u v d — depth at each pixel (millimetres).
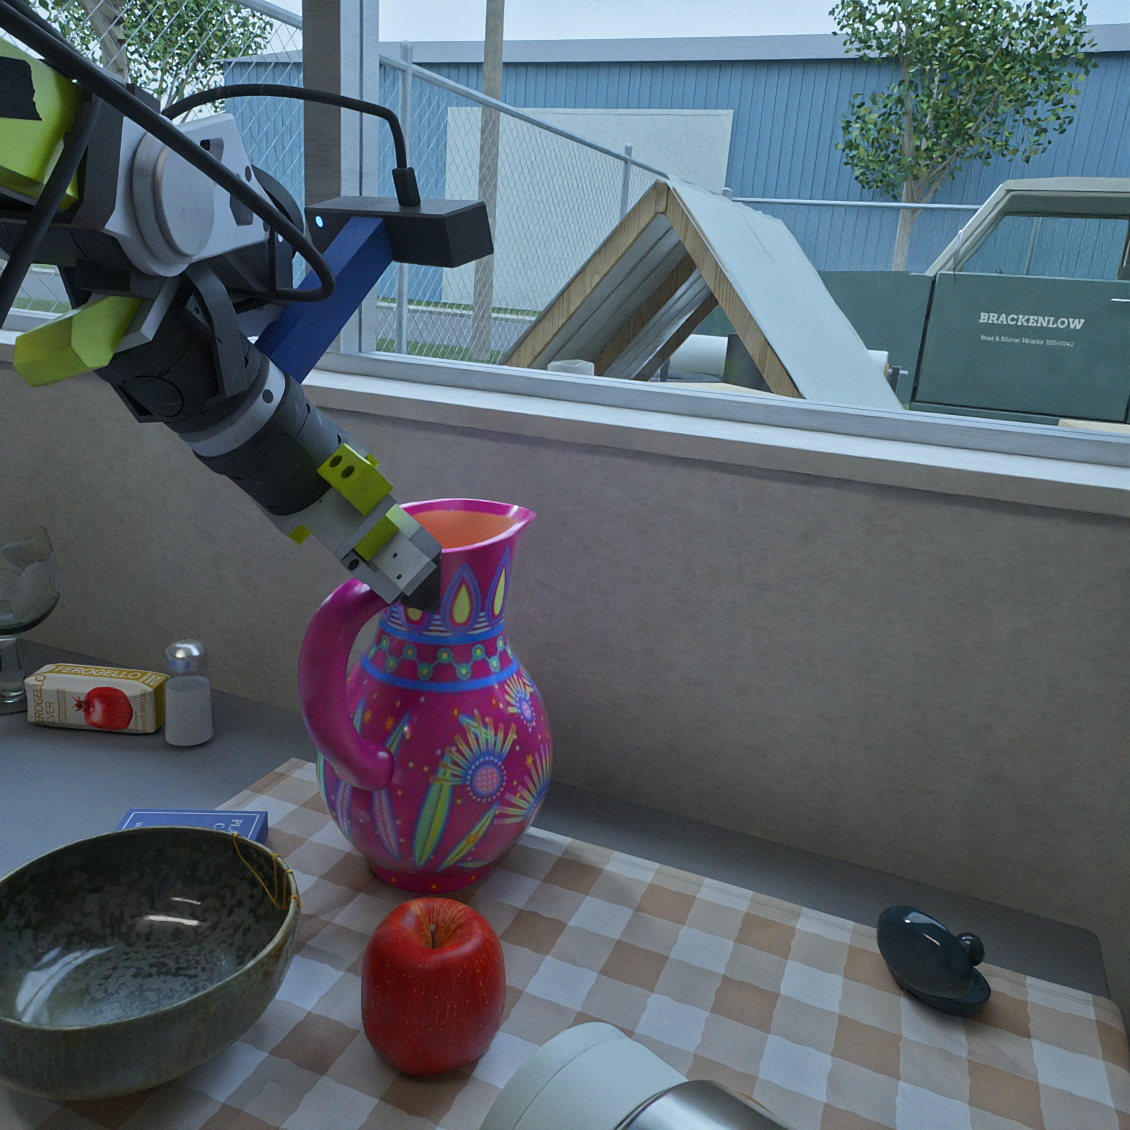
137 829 560
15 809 696
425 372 878
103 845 554
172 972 529
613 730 789
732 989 567
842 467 664
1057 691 652
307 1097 476
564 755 812
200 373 439
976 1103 503
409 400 781
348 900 620
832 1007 559
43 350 396
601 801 758
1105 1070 530
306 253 319
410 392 810
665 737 772
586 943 596
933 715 687
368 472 465
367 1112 470
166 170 359
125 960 536
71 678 799
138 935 552
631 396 810
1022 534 637
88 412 923
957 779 692
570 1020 535
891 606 680
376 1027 481
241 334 462
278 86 471
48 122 301
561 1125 356
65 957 530
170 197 363
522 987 556
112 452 924
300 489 494
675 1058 515
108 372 427
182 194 371
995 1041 545
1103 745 650
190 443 468
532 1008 541
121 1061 427
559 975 568
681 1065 510
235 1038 468
